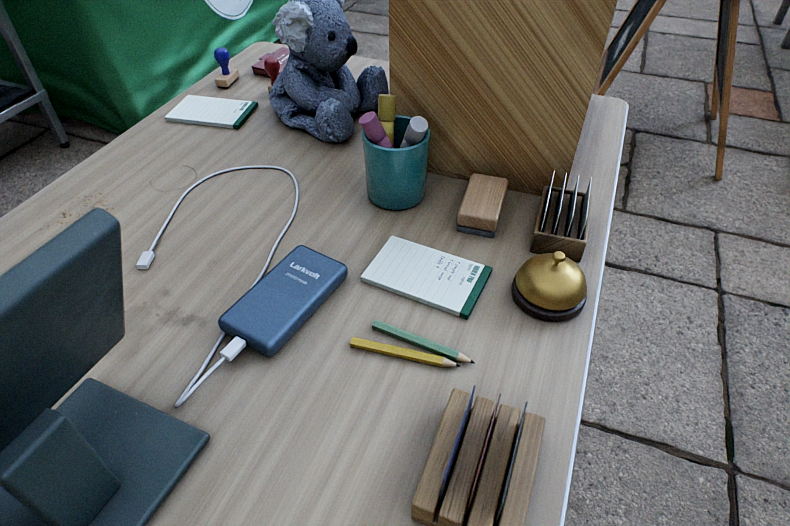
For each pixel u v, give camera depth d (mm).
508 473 389
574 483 1193
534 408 489
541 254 581
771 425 1291
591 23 558
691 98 2493
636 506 1156
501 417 450
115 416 473
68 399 486
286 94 844
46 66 2117
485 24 599
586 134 835
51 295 331
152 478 433
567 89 613
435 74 661
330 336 551
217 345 540
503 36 600
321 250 646
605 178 749
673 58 2814
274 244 650
